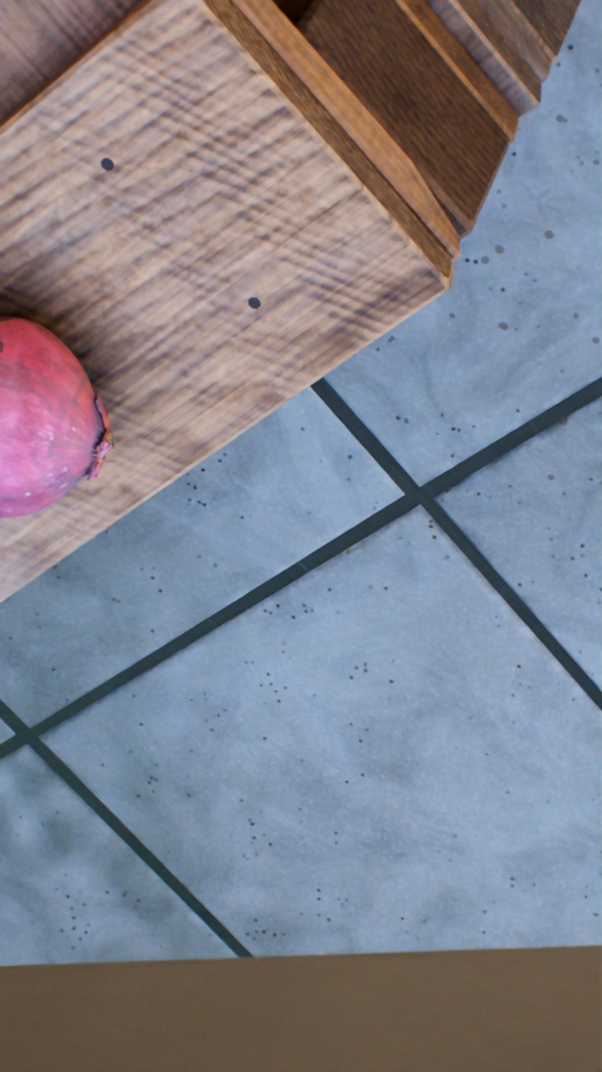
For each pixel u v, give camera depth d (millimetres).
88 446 911
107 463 968
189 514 1339
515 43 1008
